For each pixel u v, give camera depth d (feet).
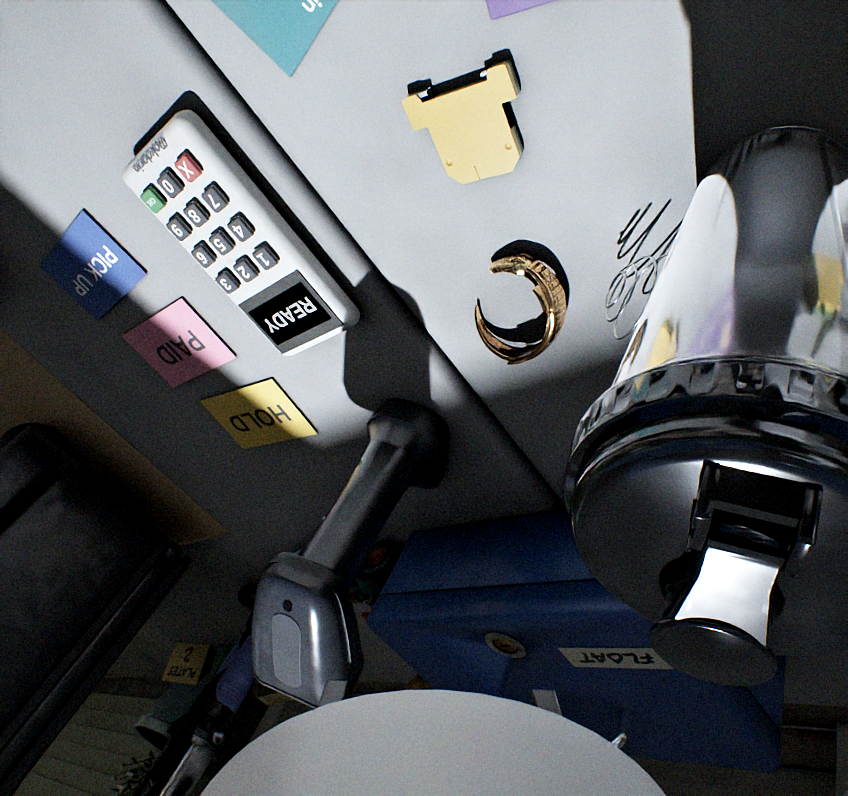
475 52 1.035
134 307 1.809
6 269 1.927
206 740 2.232
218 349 1.774
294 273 1.398
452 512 1.865
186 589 3.084
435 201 1.235
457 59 1.052
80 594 2.159
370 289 1.445
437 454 1.619
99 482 2.663
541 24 0.974
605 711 1.605
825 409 0.491
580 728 0.333
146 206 1.536
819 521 0.501
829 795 6.420
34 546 2.127
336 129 1.216
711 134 0.983
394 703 0.325
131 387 2.090
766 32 0.877
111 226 1.628
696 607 0.546
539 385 1.433
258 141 1.312
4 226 1.795
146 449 2.325
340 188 1.297
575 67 0.994
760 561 0.501
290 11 1.099
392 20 1.051
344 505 1.432
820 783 6.537
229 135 1.316
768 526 0.503
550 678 1.603
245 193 1.325
